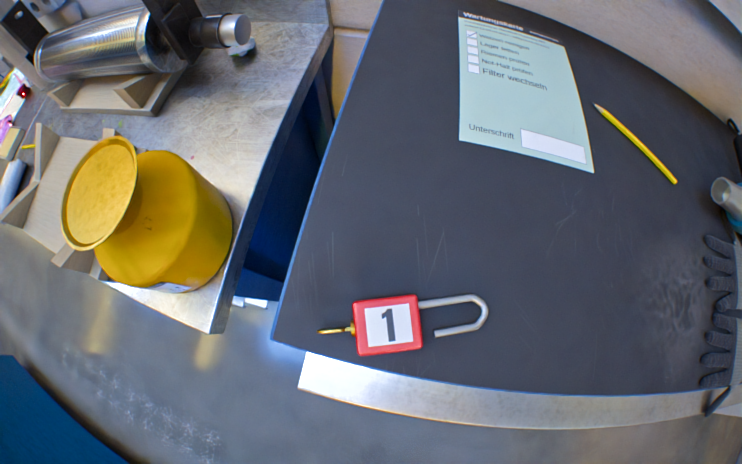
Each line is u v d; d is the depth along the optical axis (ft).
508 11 1.026
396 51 0.941
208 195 0.950
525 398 0.678
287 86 1.312
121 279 0.767
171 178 0.829
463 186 0.791
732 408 1.257
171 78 1.322
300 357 3.704
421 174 0.804
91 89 1.360
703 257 0.689
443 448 3.276
